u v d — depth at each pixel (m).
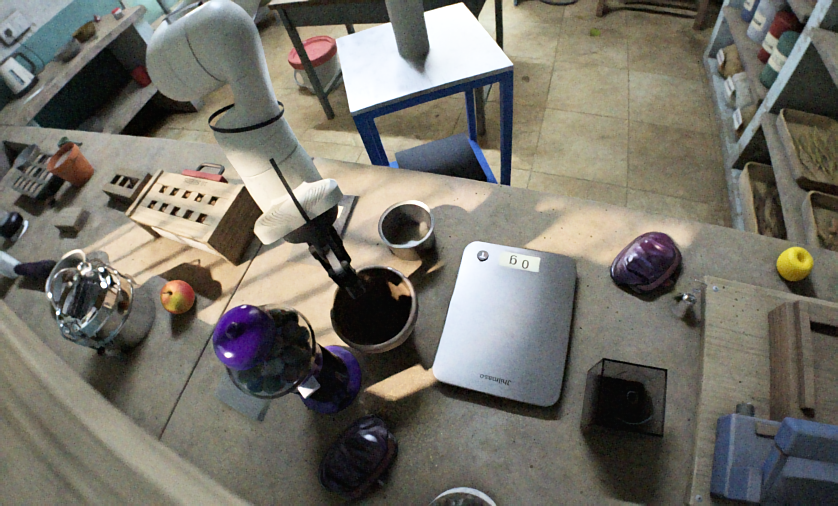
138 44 2.092
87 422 0.083
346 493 0.422
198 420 0.517
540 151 1.759
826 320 0.351
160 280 0.679
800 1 0.923
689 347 0.444
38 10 1.712
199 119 2.527
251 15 0.338
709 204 1.438
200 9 0.260
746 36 1.408
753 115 1.380
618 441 0.407
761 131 1.234
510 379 0.459
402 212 0.608
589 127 1.786
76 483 0.073
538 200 0.614
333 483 0.427
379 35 1.066
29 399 0.089
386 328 0.546
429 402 0.479
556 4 2.460
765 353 0.399
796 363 0.347
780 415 0.339
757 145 1.292
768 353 0.397
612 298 0.504
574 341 0.484
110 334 0.552
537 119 1.876
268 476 0.458
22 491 0.073
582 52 2.121
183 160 0.873
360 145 2.011
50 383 0.092
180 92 0.293
